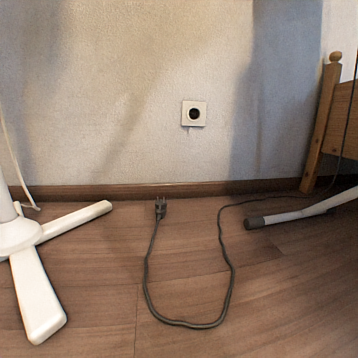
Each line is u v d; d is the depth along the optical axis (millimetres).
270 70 474
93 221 394
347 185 727
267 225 410
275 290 229
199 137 507
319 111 531
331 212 451
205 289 237
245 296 223
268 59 460
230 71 454
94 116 423
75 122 417
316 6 421
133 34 371
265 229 393
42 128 401
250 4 392
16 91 353
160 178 527
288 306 201
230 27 408
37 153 419
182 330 177
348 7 438
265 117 528
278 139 568
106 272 255
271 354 147
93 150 454
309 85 519
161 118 464
